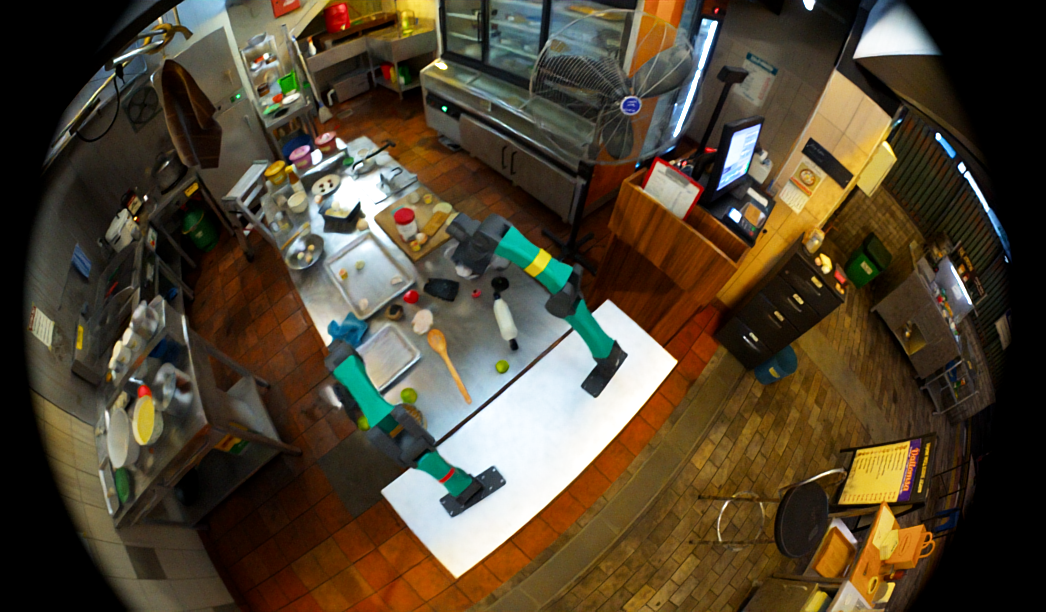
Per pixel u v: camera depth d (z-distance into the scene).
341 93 3.613
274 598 1.111
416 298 1.210
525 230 2.548
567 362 1.110
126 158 1.293
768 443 1.759
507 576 1.399
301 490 1.531
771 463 1.684
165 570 0.607
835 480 1.548
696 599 1.269
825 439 1.729
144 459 0.699
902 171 1.611
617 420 1.015
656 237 1.290
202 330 1.978
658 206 1.187
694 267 1.220
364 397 0.613
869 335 2.218
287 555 1.297
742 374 2.016
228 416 1.198
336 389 0.810
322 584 1.247
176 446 0.780
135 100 1.012
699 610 1.223
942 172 1.058
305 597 1.173
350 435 1.737
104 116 0.780
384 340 1.161
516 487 0.905
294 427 1.718
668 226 1.207
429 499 0.871
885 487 0.982
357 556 1.380
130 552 0.435
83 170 0.821
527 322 1.223
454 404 1.063
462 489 0.753
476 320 1.218
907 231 1.812
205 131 0.859
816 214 1.262
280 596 1.131
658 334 1.849
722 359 2.070
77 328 0.698
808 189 1.227
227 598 0.908
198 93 0.658
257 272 2.280
